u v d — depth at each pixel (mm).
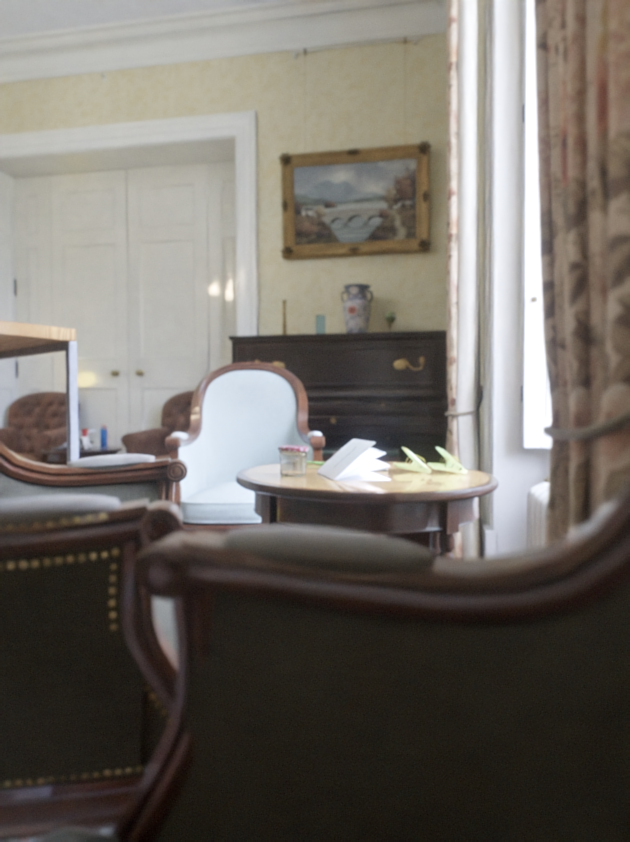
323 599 427
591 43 574
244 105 4073
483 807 367
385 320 3776
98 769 632
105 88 4253
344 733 406
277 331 4076
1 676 596
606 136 522
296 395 2553
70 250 4731
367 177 3869
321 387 3587
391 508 1090
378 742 398
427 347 3458
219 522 2004
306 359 3599
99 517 594
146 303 4628
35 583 593
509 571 381
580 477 590
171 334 4598
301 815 407
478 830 367
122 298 4648
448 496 1075
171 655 645
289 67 4009
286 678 423
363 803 396
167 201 4573
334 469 1265
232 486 2212
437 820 378
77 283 4728
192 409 2485
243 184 4075
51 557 596
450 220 2184
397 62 3881
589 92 578
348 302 3719
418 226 3839
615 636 346
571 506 604
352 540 430
